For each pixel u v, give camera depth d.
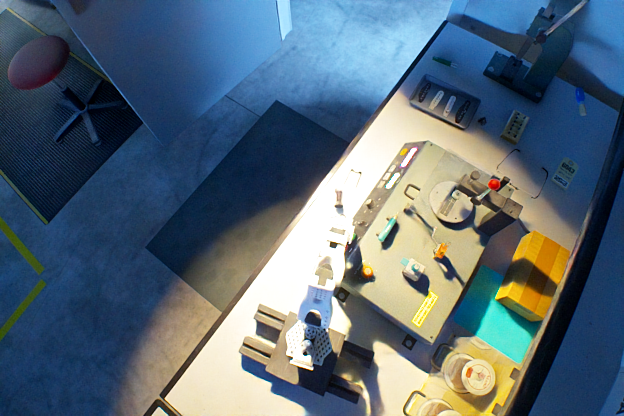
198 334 1.612
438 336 0.870
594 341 0.361
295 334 0.828
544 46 0.995
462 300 0.902
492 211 0.823
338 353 0.822
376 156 1.078
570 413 0.333
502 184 0.832
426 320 0.799
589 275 0.390
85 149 2.030
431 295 0.821
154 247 1.781
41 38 1.686
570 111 1.122
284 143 1.998
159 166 1.971
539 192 1.012
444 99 1.148
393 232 0.885
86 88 2.217
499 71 1.160
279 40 2.221
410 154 0.998
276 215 1.828
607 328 0.365
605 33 1.045
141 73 1.570
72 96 1.921
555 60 1.006
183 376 0.851
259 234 1.791
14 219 1.871
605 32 1.043
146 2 1.365
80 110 2.028
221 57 1.914
